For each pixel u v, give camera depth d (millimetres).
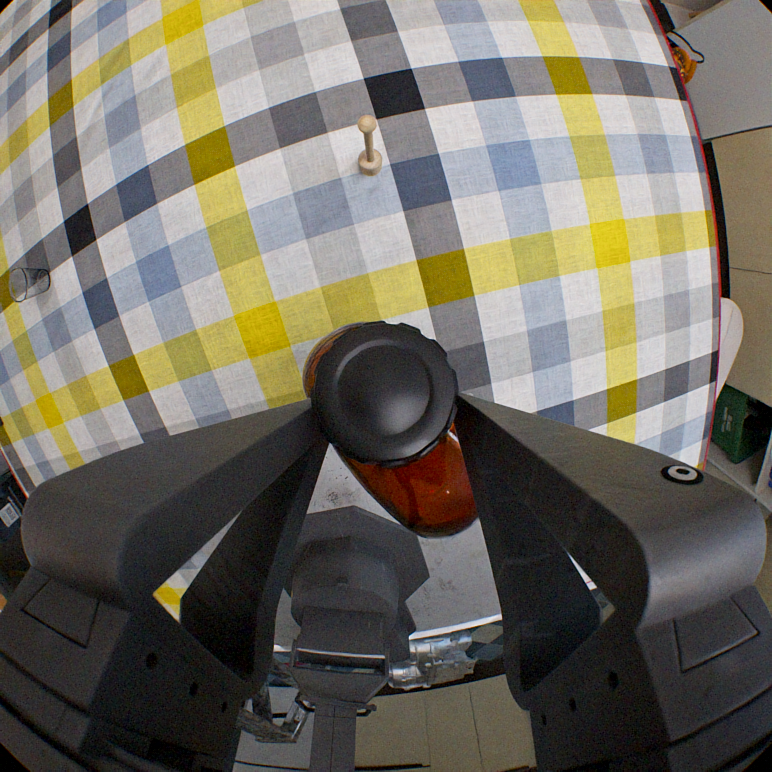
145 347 338
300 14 228
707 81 630
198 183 285
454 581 443
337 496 388
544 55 244
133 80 237
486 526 72
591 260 316
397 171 289
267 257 313
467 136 278
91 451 382
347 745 212
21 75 199
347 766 193
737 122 608
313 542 401
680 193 287
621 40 227
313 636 306
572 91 257
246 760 1363
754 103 500
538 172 288
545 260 317
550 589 54
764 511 978
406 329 76
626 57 235
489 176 291
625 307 332
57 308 317
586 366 354
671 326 339
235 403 361
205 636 52
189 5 210
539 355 349
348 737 219
